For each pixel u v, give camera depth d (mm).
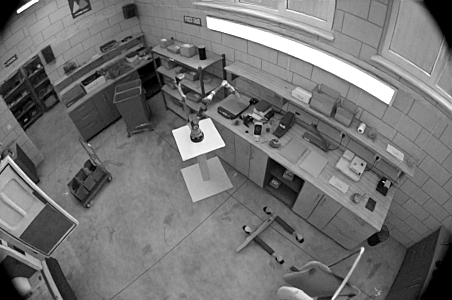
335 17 1576
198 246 2742
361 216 1910
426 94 1272
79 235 2811
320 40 1862
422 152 1570
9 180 1346
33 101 4646
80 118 3648
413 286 1382
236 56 2868
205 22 2828
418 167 1682
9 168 1319
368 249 2422
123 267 2534
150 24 3834
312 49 1946
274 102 2907
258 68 2719
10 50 2202
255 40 2397
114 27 3719
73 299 1796
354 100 1980
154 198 3232
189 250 2709
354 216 1995
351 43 1630
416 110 1441
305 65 2193
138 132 4148
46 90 4781
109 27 3635
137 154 3798
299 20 1954
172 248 2731
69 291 1867
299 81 2391
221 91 3621
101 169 3280
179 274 2496
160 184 3386
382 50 1466
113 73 3828
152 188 3346
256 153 2712
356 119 2064
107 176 3327
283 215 2944
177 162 3640
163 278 2457
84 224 2939
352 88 1918
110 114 4164
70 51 3277
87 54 3611
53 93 5300
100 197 3260
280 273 2426
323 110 2100
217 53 3096
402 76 1359
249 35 2407
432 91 1209
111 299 2208
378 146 1817
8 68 2339
